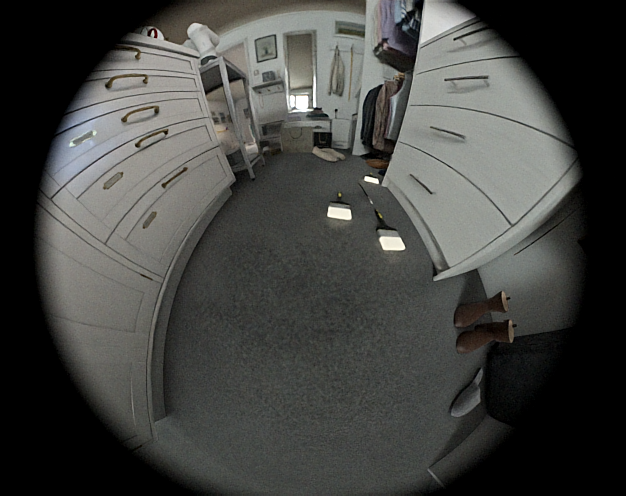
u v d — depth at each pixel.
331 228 0.438
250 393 0.121
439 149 0.190
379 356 0.185
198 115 0.178
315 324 0.252
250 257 0.368
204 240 0.419
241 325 0.240
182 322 0.202
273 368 0.178
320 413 0.096
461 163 0.128
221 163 0.448
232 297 0.285
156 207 0.168
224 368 0.153
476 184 0.102
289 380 0.161
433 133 0.181
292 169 0.832
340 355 0.201
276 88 0.717
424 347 0.166
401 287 0.292
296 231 0.432
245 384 0.136
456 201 0.187
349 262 0.353
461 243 0.182
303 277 0.328
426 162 0.274
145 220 0.132
